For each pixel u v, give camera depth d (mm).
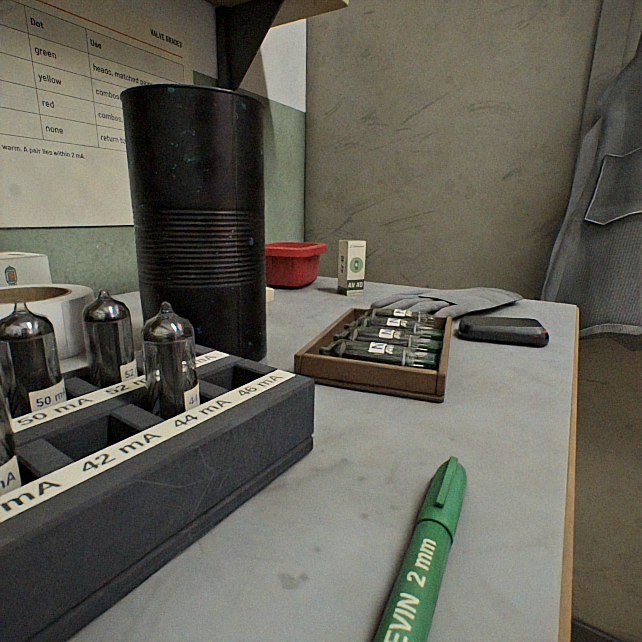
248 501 183
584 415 777
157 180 270
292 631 126
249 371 224
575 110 689
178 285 286
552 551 158
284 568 149
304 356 305
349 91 890
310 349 325
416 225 873
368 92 868
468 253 828
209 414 172
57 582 116
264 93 833
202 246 281
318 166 967
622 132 613
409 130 840
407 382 283
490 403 281
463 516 176
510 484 197
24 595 109
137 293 627
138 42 593
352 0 846
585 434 783
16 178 491
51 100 510
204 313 293
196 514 157
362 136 895
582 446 790
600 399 758
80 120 542
